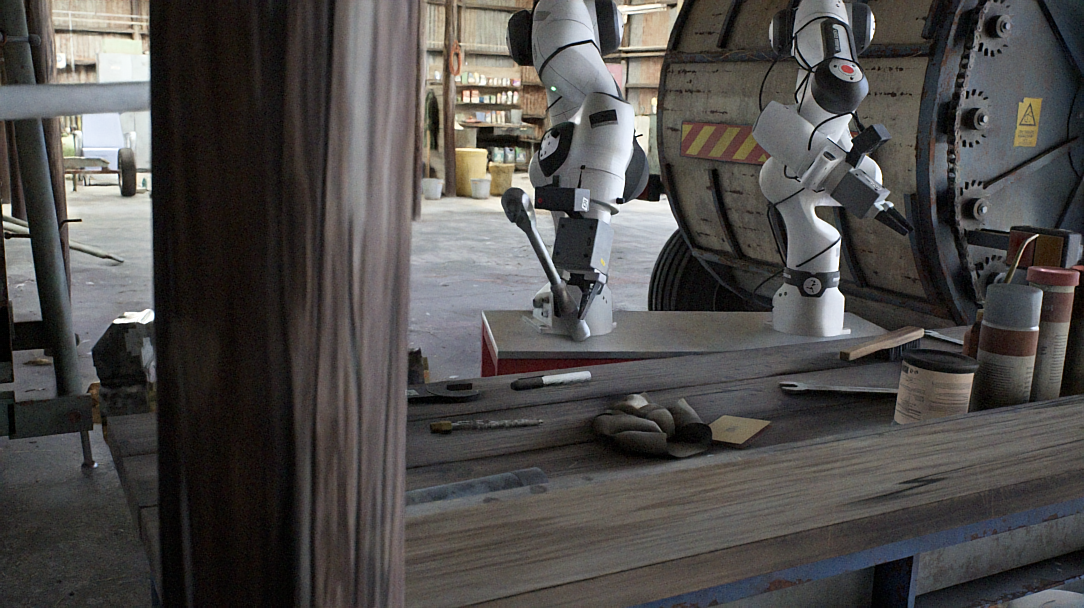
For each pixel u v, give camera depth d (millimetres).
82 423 2385
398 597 560
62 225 2794
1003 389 1242
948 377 1210
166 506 513
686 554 956
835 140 1884
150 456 1170
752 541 994
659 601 991
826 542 1047
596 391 1497
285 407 480
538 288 7028
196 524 500
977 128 2701
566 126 1538
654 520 928
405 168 499
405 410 544
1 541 2862
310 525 500
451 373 4777
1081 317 1304
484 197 13130
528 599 880
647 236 10025
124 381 3291
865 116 2885
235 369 472
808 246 2161
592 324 2113
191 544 504
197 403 483
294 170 452
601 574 912
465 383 1478
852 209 1781
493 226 10377
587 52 1686
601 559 908
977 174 2858
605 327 2137
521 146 18822
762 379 1599
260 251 456
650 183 4071
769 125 1829
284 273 462
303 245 462
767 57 3228
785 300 2214
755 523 991
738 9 3446
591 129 1489
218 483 488
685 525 948
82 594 2580
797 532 1024
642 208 12724
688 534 952
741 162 3356
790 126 1815
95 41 15121
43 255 2347
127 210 10611
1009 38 2810
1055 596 1784
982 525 1213
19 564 2729
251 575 499
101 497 3192
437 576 830
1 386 4318
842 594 1241
